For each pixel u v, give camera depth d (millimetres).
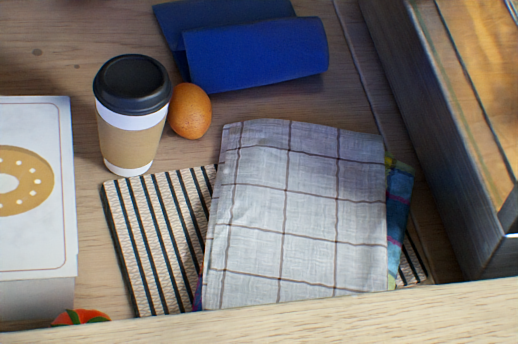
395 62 969
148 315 788
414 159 949
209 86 942
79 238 826
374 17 1014
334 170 891
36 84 923
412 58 929
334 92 986
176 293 806
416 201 917
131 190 862
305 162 891
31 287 734
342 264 828
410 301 693
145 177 874
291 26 967
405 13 938
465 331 685
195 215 858
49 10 987
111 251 824
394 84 975
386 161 913
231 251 817
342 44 1032
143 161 854
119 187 862
